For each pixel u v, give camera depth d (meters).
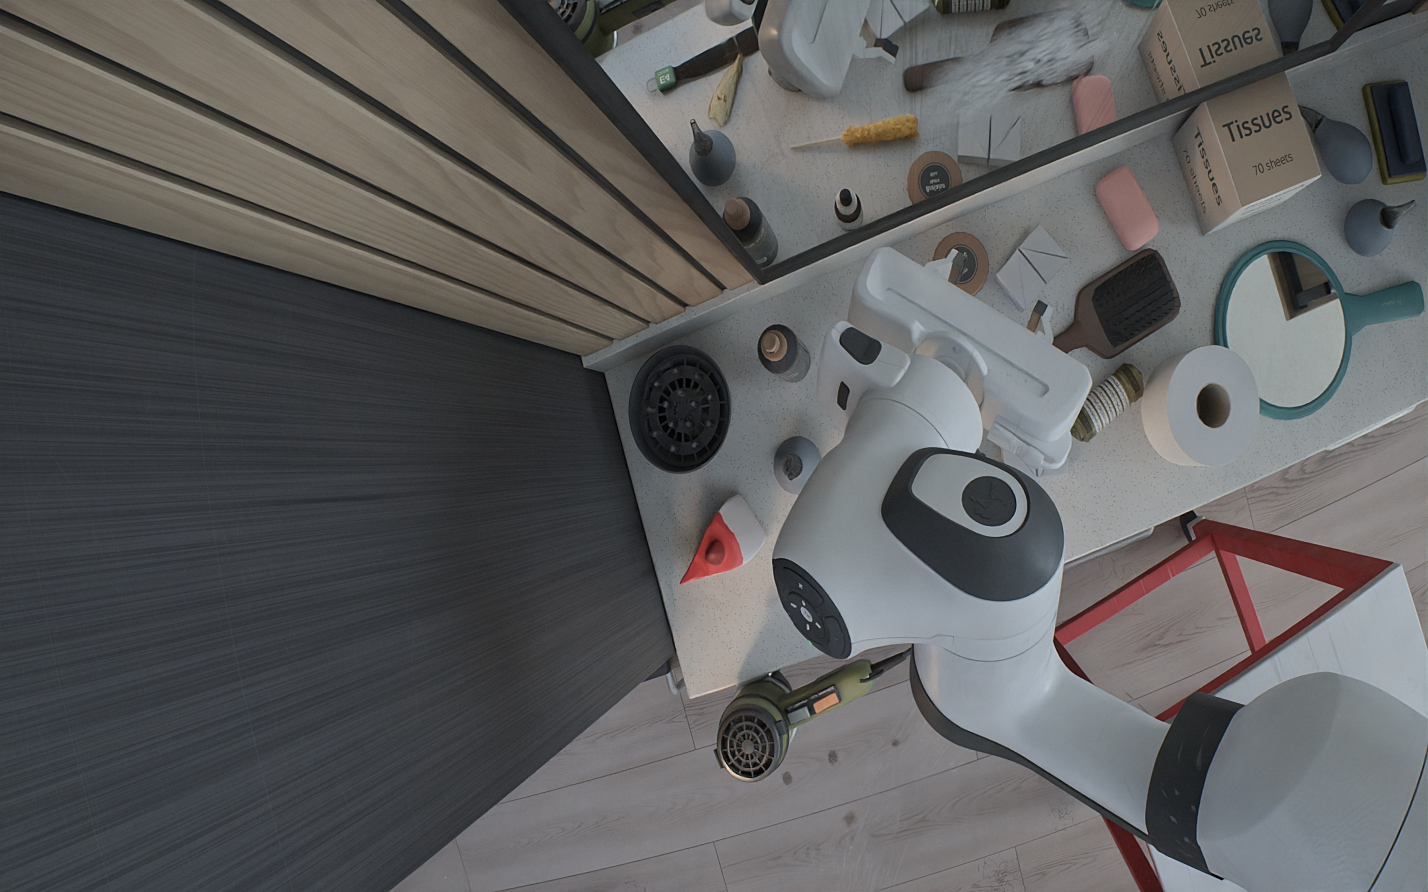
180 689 0.339
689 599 1.042
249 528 0.414
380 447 0.558
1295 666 0.841
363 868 0.421
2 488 0.271
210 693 0.356
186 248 0.413
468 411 0.699
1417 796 0.282
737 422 1.032
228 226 0.412
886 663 0.958
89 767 0.278
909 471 0.482
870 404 0.545
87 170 0.310
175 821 0.313
